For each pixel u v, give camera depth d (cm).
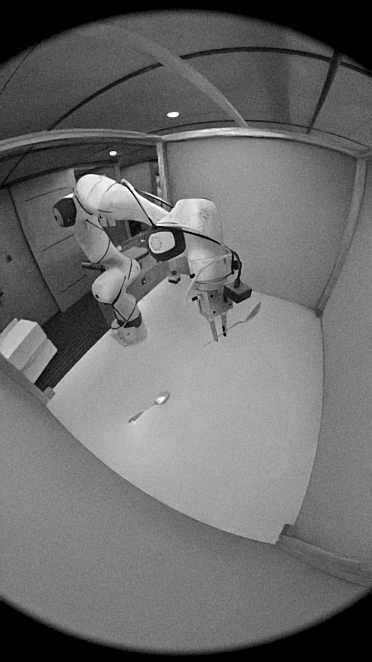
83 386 74.3
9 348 135.2
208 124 94.6
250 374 74.0
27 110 21.1
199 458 52.6
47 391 68.3
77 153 121.3
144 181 321.3
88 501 18.2
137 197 32.2
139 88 35.3
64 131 31.3
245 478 46.0
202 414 63.9
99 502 20.2
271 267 100.2
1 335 153.2
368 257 44.4
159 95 44.8
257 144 56.0
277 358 78.3
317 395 62.6
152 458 53.3
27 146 25.9
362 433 28.4
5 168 68.2
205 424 61.0
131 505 27.2
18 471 12.2
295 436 53.0
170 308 108.9
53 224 185.8
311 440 50.5
